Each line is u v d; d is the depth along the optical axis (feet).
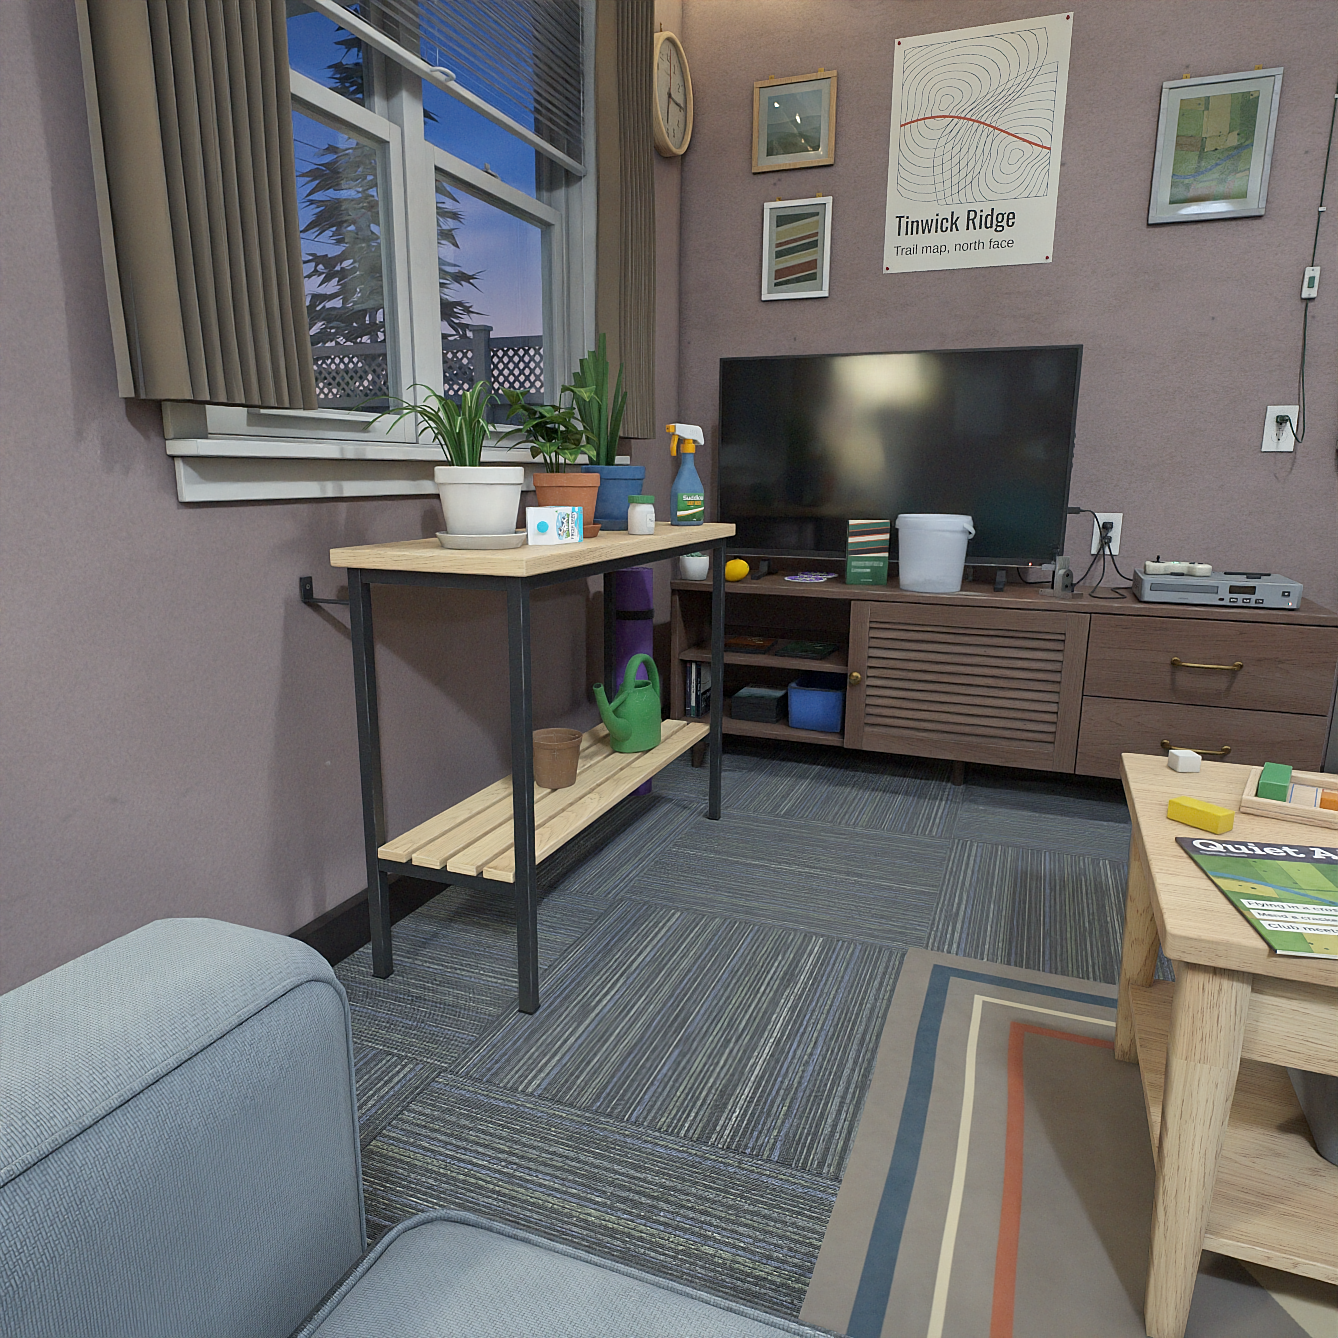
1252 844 3.394
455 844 5.226
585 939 5.816
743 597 10.003
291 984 1.705
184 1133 1.456
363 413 5.785
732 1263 3.447
